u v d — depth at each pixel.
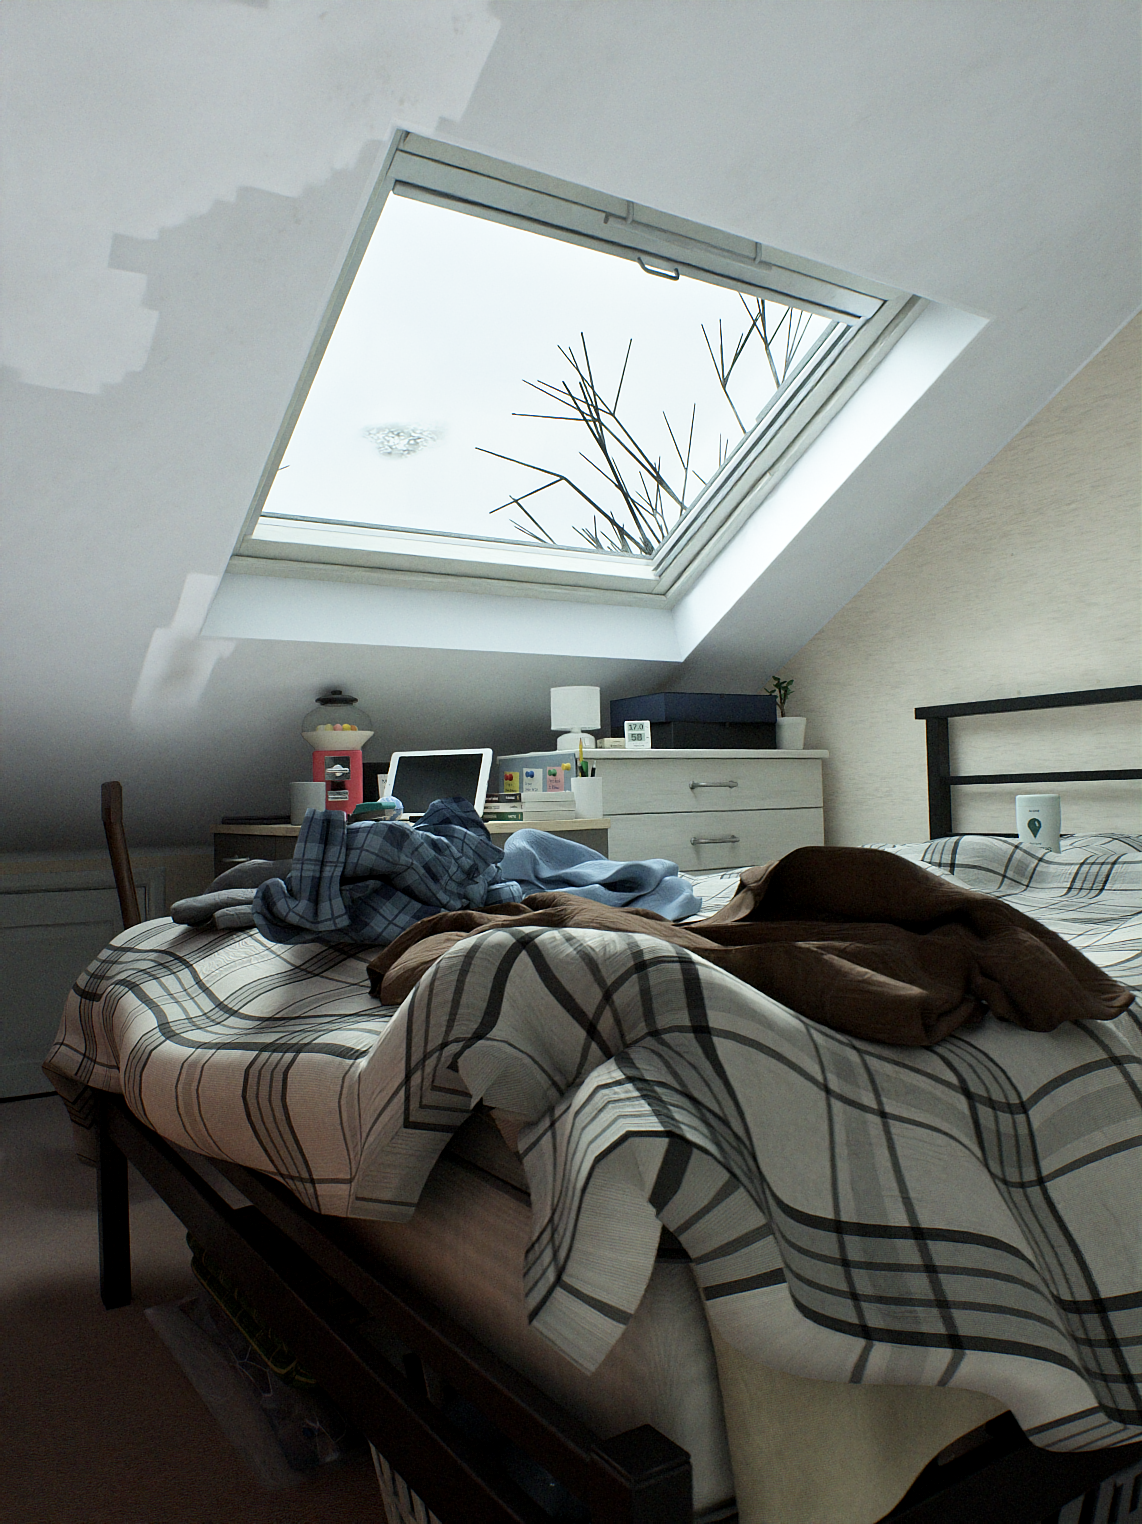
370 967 1.018
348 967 1.156
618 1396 0.644
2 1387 1.465
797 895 0.926
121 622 2.325
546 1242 0.595
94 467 1.955
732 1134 0.609
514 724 3.174
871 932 0.857
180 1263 1.881
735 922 0.908
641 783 2.764
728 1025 0.662
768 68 1.668
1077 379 2.517
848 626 3.108
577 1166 0.588
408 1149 0.747
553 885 1.649
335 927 1.142
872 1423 0.635
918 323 2.447
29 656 2.330
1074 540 2.530
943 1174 0.652
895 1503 0.634
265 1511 1.196
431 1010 0.744
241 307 1.767
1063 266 2.216
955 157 1.909
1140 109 1.925
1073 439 2.528
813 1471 0.616
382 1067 0.774
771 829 2.984
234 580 2.521
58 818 2.902
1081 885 1.787
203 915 1.500
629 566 3.049
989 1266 0.600
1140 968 1.024
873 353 2.515
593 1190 0.559
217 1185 2.277
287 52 1.451
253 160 1.566
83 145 1.476
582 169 1.731
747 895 0.936
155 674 2.507
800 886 0.921
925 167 1.911
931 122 1.833
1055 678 2.573
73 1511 1.195
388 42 1.478
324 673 2.695
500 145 1.656
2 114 1.409
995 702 2.632
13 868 2.989
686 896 1.549
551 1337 0.548
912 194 1.954
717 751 2.878
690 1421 0.626
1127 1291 0.666
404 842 1.190
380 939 1.153
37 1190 2.255
